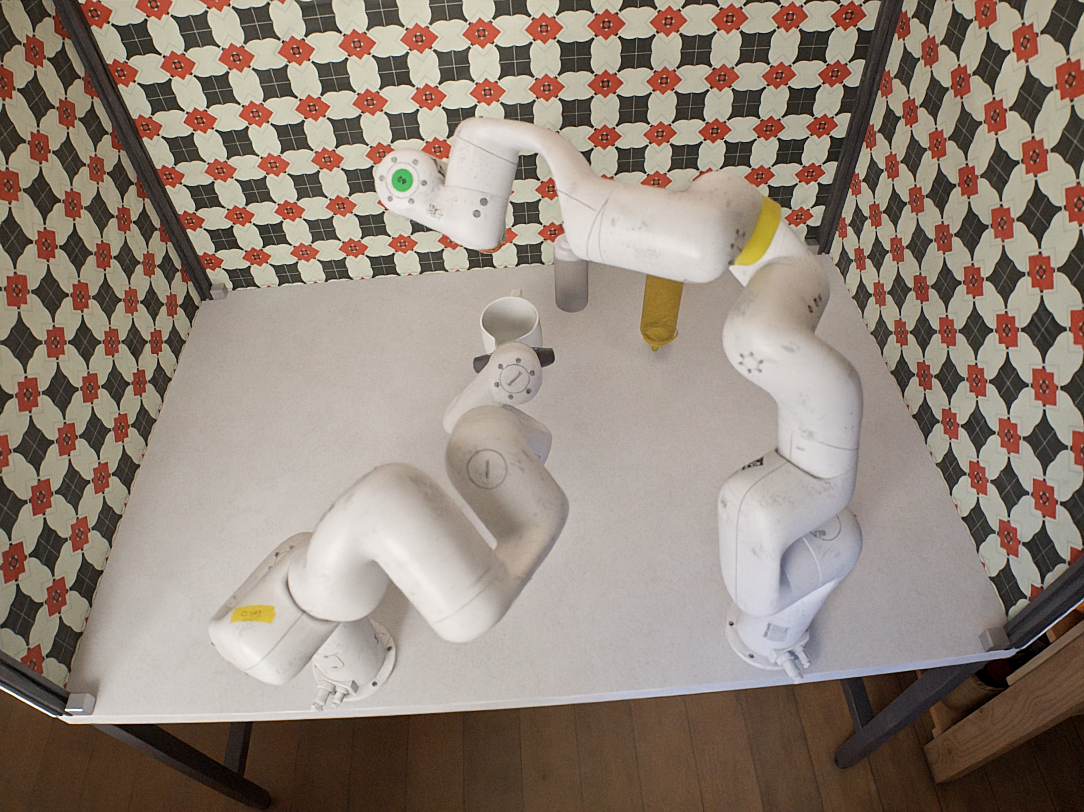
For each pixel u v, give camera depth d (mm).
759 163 1434
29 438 995
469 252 1573
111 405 1214
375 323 1513
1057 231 859
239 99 1266
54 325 1069
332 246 1538
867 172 1369
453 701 991
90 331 1164
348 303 1560
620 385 1363
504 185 761
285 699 1001
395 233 1522
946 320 1140
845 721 1675
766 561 726
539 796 1608
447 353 1443
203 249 1519
